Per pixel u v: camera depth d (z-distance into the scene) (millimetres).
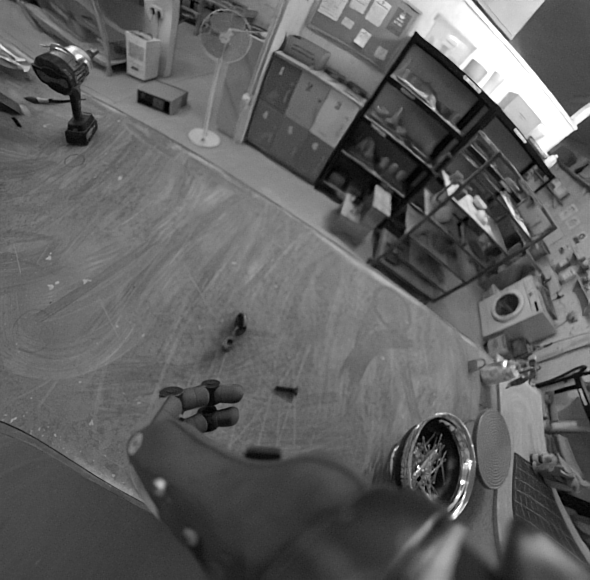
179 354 511
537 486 790
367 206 2437
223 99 2119
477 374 957
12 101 558
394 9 1458
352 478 56
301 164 2457
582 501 1223
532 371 763
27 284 406
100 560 703
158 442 81
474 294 3261
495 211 3670
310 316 714
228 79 1954
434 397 781
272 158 2568
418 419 709
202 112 2455
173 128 2131
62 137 597
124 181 640
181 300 569
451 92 1808
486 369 947
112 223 570
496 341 2564
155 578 737
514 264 2993
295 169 2523
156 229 622
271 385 570
